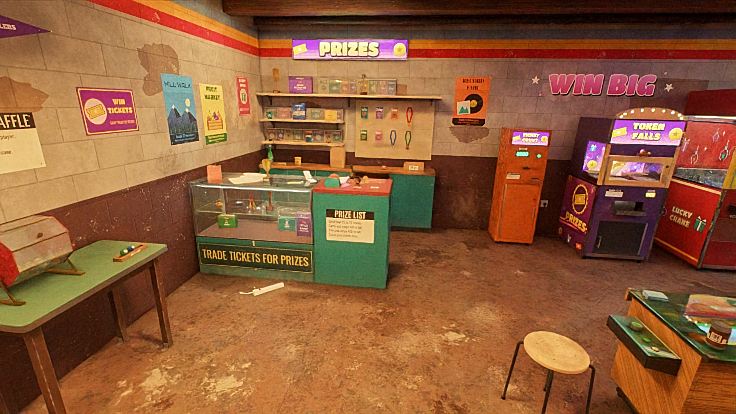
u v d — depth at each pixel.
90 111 2.222
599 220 3.837
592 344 2.559
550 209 4.686
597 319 2.866
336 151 4.602
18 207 1.844
